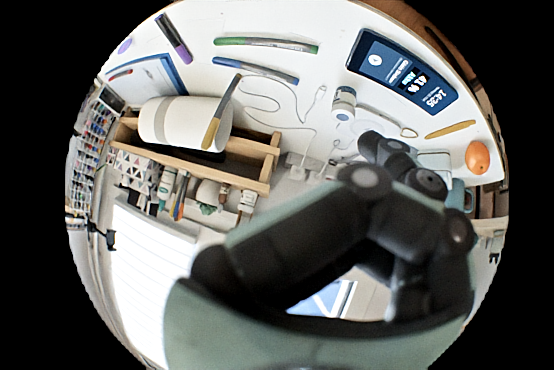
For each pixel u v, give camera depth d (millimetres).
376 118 244
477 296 244
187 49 174
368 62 147
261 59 198
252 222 56
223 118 368
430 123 200
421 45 87
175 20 102
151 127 268
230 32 148
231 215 532
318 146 447
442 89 118
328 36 136
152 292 459
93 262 434
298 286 67
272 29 141
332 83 215
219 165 582
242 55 193
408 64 119
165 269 480
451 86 104
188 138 289
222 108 225
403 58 115
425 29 280
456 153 222
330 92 236
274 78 236
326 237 50
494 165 143
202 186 453
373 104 227
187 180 467
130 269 454
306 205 56
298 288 67
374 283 604
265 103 314
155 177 424
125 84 231
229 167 585
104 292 420
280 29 140
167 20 91
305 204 56
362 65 155
